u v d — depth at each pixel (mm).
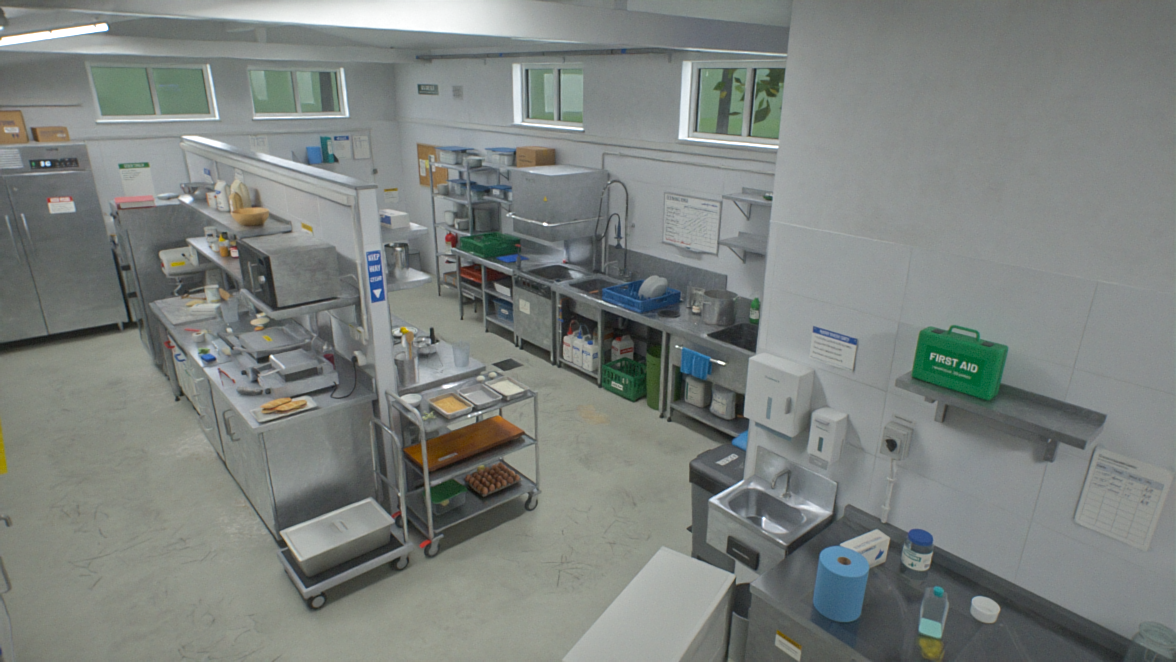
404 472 4394
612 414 5891
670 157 6047
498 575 3954
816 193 2849
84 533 4257
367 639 3488
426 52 8625
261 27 7359
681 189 6033
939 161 2455
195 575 3915
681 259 6220
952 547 2741
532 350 7262
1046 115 2181
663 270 6392
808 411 3105
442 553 4130
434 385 4377
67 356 6913
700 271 6050
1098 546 2341
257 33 7350
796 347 3089
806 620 2465
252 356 4325
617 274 6892
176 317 5296
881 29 2504
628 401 6135
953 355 2421
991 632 2416
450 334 7678
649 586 2779
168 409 5852
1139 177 2040
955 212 2453
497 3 2977
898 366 2741
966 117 2357
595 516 4505
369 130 9491
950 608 2524
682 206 6052
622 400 6153
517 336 7300
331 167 9306
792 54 2791
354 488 4219
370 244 3830
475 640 3493
